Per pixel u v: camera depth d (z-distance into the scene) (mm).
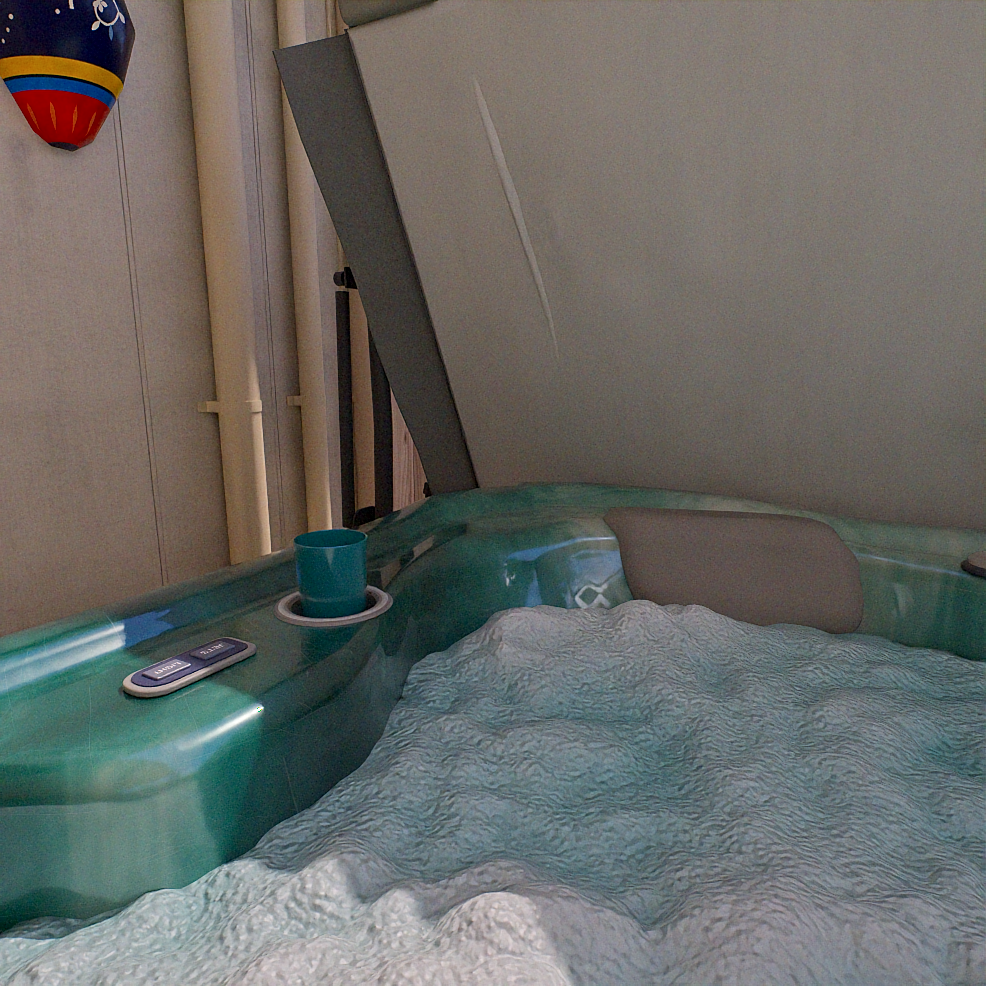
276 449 1552
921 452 887
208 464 1400
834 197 764
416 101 921
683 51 751
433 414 1192
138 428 1262
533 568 909
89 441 1188
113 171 1178
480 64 854
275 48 1444
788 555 868
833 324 844
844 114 716
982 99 660
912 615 824
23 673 528
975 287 753
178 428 1333
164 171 1258
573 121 842
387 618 690
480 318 1079
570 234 930
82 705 496
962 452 863
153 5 1211
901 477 919
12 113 1040
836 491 973
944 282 764
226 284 1308
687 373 973
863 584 857
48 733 458
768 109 746
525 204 936
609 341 998
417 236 1042
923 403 852
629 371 1014
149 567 1309
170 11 1239
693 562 888
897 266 777
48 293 1108
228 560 1467
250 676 540
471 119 905
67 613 1183
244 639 612
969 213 717
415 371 1144
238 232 1305
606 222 898
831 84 707
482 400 1176
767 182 786
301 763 520
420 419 1168
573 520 970
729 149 787
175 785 437
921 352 819
